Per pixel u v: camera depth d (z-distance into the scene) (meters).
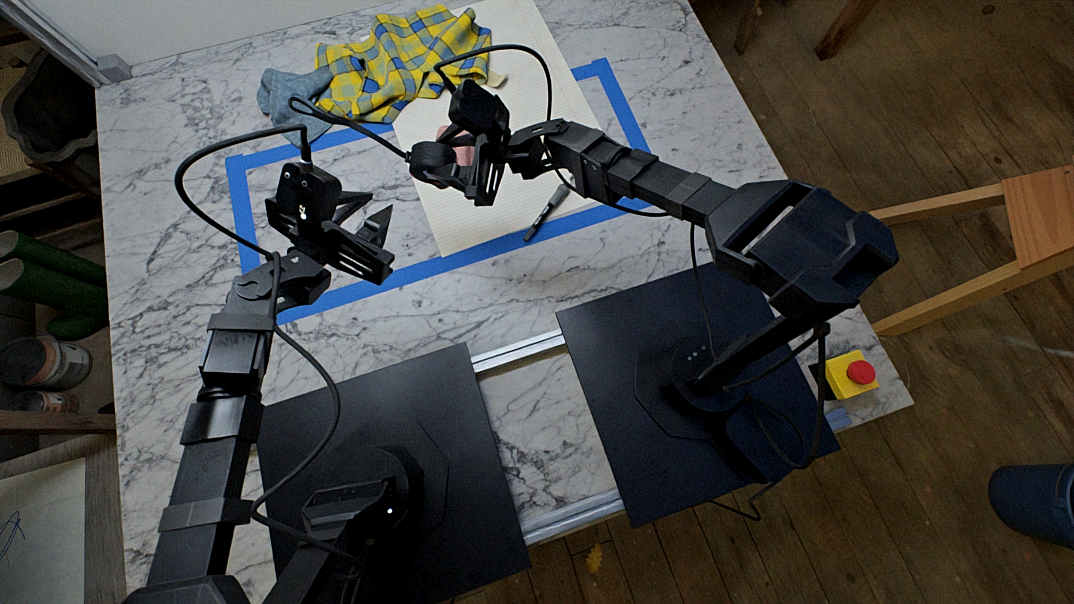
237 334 0.353
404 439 0.700
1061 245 1.103
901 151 1.770
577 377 0.776
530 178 0.567
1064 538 1.205
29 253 1.256
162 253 0.836
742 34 1.807
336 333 0.795
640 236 0.854
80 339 1.522
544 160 0.579
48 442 1.430
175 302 0.809
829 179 1.730
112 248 0.838
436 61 0.929
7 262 1.223
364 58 0.963
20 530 1.069
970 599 1.322
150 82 0.949
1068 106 1.838
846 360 0.733
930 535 1.371
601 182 0.494
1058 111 1.831
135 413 0.752
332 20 1.001
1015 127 1.806
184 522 0.304
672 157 0.905
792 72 1.878
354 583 0.603
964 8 1.987
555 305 0.813
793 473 1.420
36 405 1.353
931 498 1.402
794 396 0.733
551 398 0.765
